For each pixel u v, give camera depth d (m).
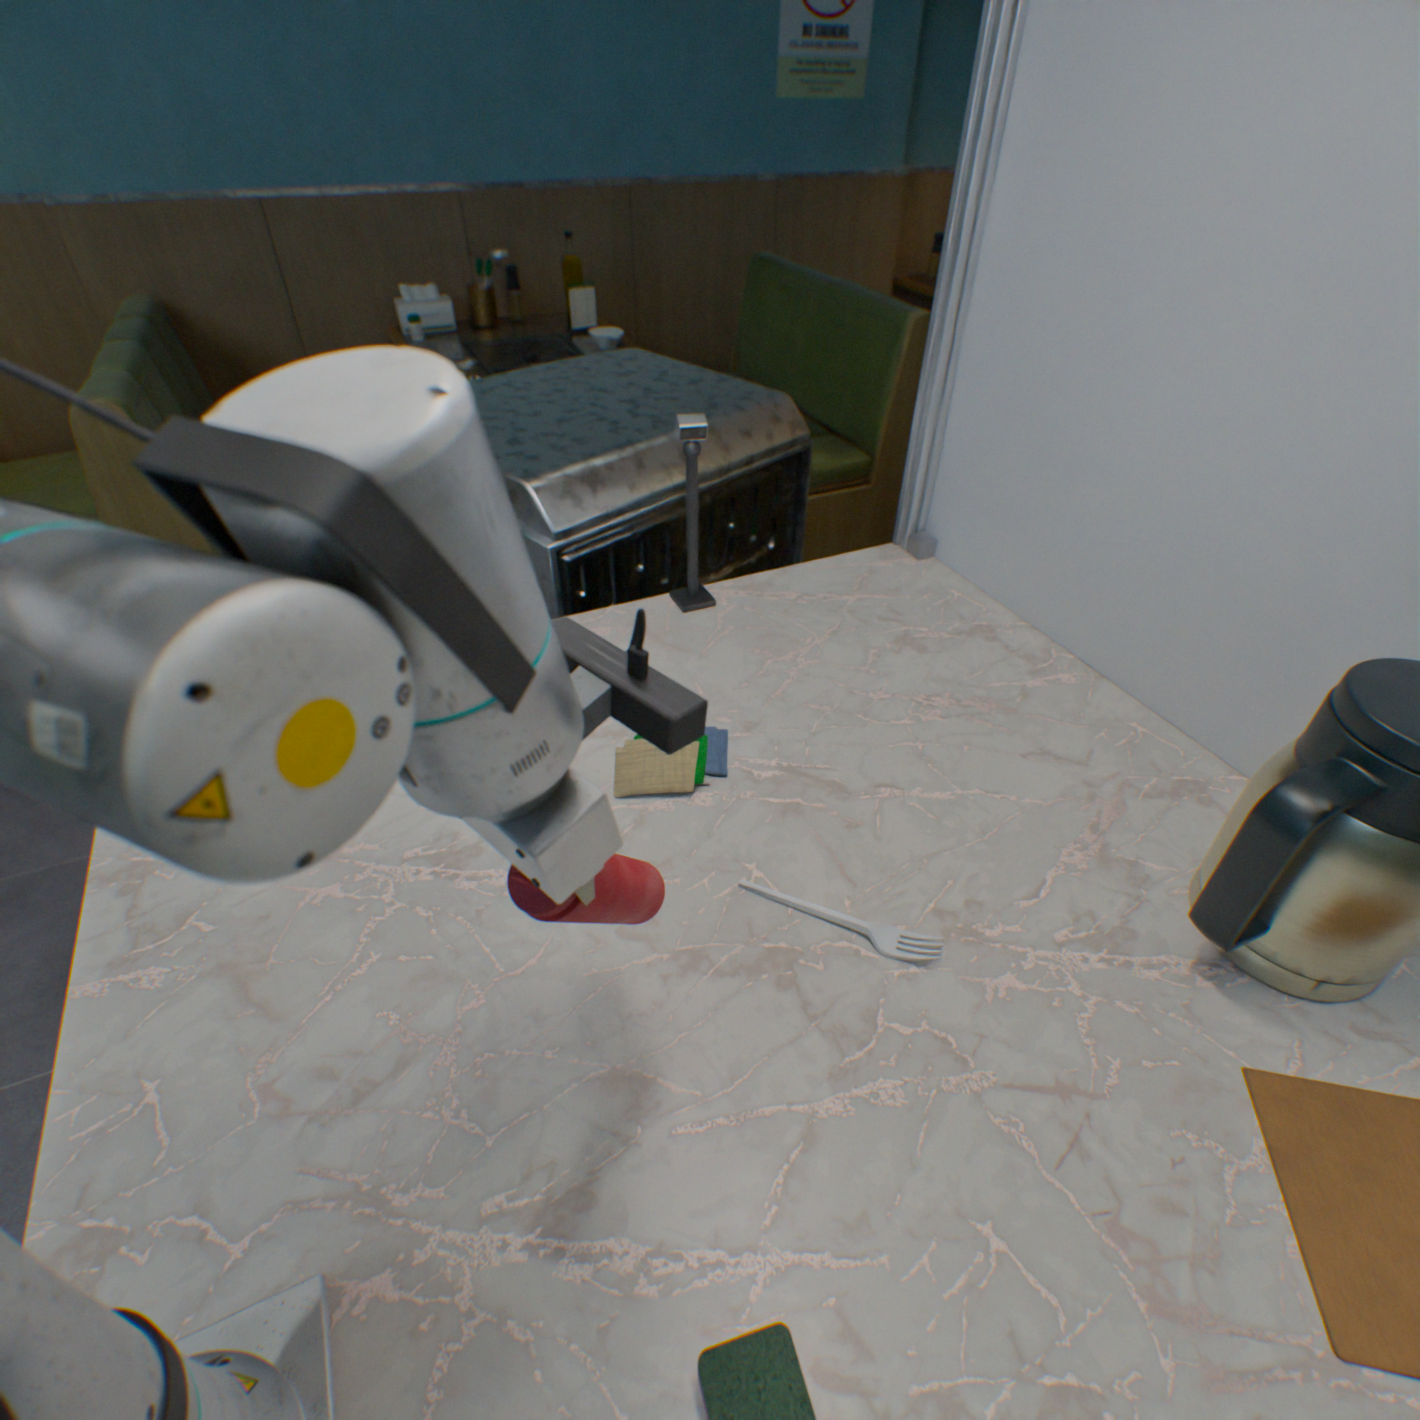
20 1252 0.334
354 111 2.687
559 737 0.382
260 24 2.474
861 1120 0.671
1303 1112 0.678
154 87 2.456
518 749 0.361
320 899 0.839
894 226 3.718
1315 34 0.746
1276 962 0.754
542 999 0.753
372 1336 0.552
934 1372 0.541
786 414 1.767
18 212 2.528
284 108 2.609
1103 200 0.978
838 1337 0.556
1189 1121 0.674
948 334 1.232
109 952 0.785
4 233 2.542
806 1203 0.621
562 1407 0.524
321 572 0.271
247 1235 0.598
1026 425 1.179
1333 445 0.822
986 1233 0.607
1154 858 0.900
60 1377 0.324
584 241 3.197
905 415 2.843
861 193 3.562
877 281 3.842
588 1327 0.558
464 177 2.923
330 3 2.513
